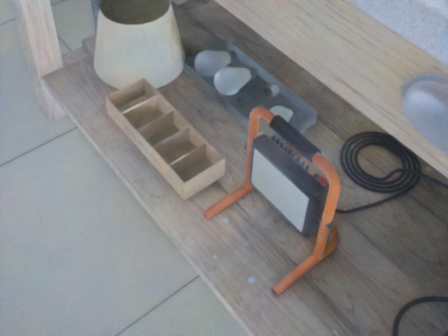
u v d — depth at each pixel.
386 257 0.996
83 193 1.248
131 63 1.234
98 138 1.167
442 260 0.996
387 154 1.165
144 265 1.130
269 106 1.248
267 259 0.984
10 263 1.123
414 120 0.418
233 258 0.983
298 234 1.022
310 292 0.944
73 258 1.135
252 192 1.085
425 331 0.904
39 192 1.246
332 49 0.495
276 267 0.974
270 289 0.945
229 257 0.984
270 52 1.384
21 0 1.158
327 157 1.154
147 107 1.202
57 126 1.386
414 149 0.466
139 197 1.069
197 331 1.040
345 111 1.249
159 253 1.150
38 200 1.231
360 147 1.167
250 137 0.982
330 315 0.917
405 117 0.459
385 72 0.456
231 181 1.101
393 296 0.944
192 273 1.122
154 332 1.036
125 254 1.146
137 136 1.126
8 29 1.647
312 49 0.517
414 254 1.002
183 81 1.299
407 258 0.996
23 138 1.354
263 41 1.414
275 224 1.036
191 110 1.234
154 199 1.065
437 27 0.338
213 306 1.075
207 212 1.030
